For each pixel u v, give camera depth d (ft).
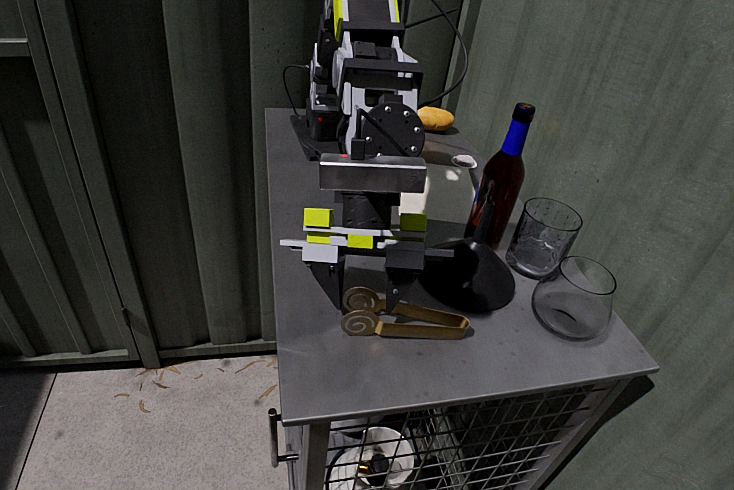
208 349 5.272
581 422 2.079
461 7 3.433
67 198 3.723
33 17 2.767
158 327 4.919
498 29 3.083
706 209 1.698
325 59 2.478
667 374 1.821
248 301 5.045
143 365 5.227
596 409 1.983
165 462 4.344
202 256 4.428
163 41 3.198
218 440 4.610
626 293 2.068
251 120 3.716
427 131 3.396
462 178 2.825
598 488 2.230
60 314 4.503
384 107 1.289
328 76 2.641
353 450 3.968
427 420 4.808
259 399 5.068
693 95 1.655
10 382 4.780
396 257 1.580
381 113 1.289
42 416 4.526
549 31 2.526
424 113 3.286
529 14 2.708
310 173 2.649
